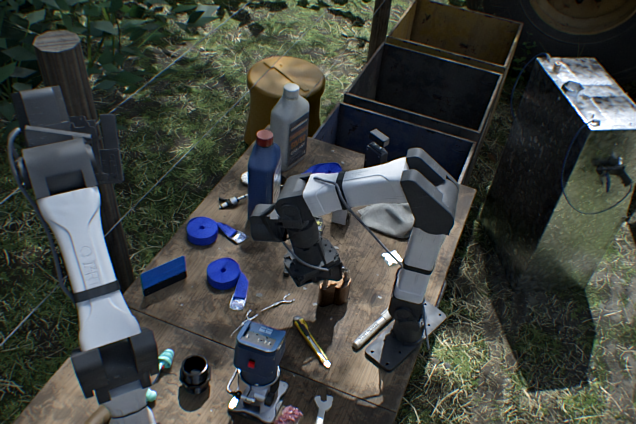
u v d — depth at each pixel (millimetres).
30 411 1125
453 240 1545
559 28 3522
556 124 2196
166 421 1136
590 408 2216
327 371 1243
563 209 2247
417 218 1035
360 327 1328
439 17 3156
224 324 1301
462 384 2237
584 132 2033
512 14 3518
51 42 1132
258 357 1036
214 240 1465
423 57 2731
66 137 761
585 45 3502
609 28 3423
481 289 2571
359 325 1332
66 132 751
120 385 776
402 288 1184
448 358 2311
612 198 2249
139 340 716
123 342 774
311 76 2887
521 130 2446
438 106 2859
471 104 2792
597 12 3495
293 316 1332
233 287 1373
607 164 2120
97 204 722
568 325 2478
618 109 2098
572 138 2103
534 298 2563
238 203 1568
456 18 3127
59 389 1161
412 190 997
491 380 2260
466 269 2644
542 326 2462
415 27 3236
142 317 1294
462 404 2179
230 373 1219
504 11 3517
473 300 2524
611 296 2611
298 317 1319
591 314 2530
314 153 1742
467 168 2254
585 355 2380
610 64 3486
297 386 1213
